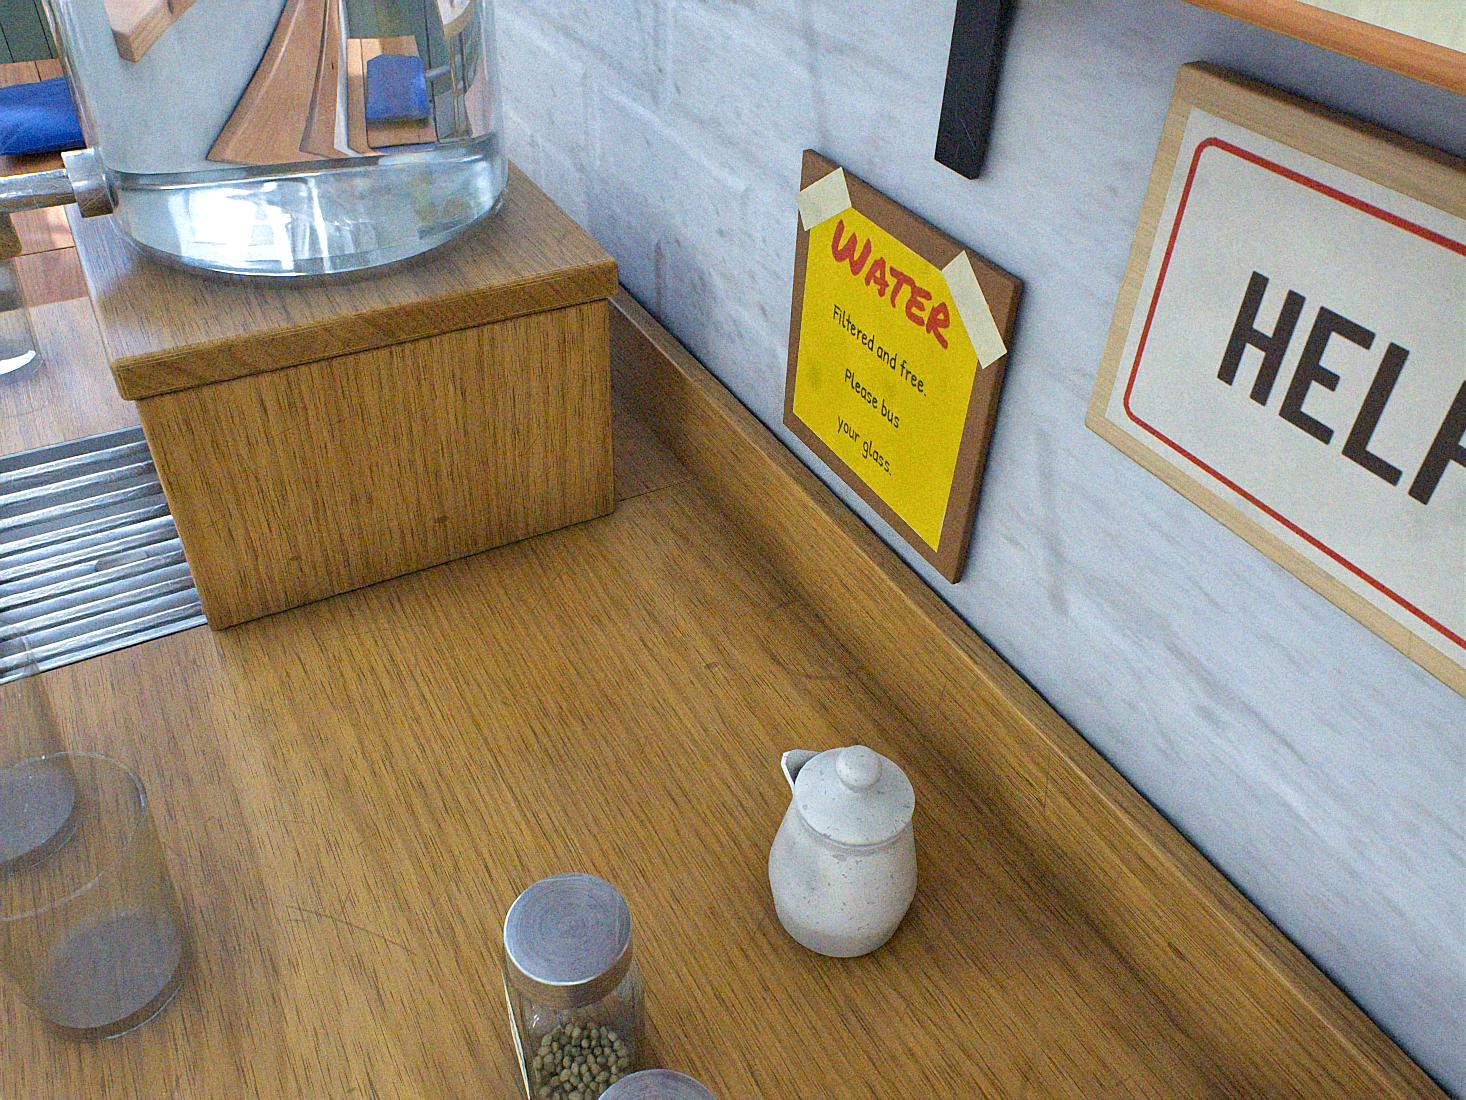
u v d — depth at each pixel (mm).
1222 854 452
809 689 613
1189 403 383
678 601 663
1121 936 491
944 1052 462
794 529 650
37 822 533
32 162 2307
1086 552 471
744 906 511
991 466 509
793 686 615
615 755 574
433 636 635
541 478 679
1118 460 440
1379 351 319
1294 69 333
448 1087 445
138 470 749
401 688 605
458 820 541
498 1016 468
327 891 510
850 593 614
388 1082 446
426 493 646
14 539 729
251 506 597
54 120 2326
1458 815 356
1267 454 361
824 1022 470
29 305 1861
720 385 712
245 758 566
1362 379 326
